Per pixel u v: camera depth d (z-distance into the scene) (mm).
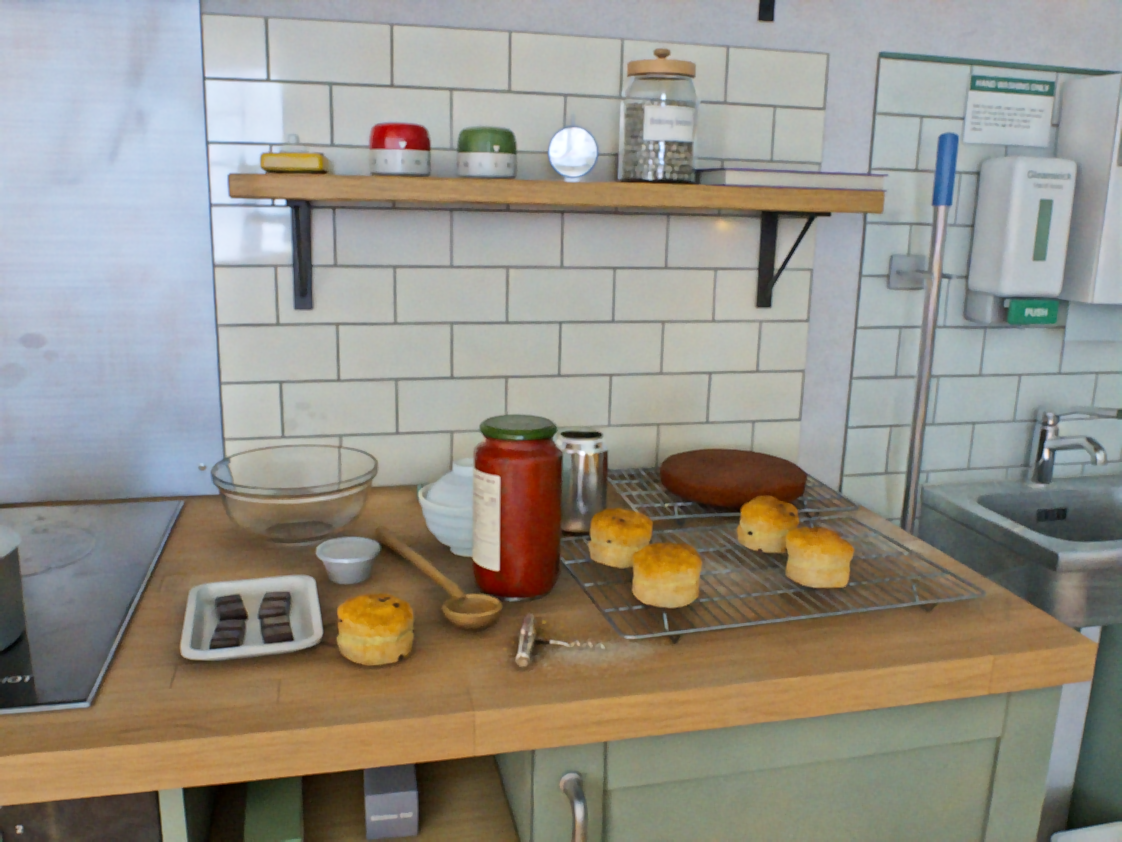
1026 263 1383
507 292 1307
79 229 1161
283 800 846
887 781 916
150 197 1172
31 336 1175
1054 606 1327
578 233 1308
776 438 1454
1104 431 1606
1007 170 1366
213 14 1142
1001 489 1526
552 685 795
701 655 854
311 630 857
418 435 1320
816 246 1411
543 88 1253
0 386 1180
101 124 1141
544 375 1346
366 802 858
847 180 1203
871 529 1139
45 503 1220
